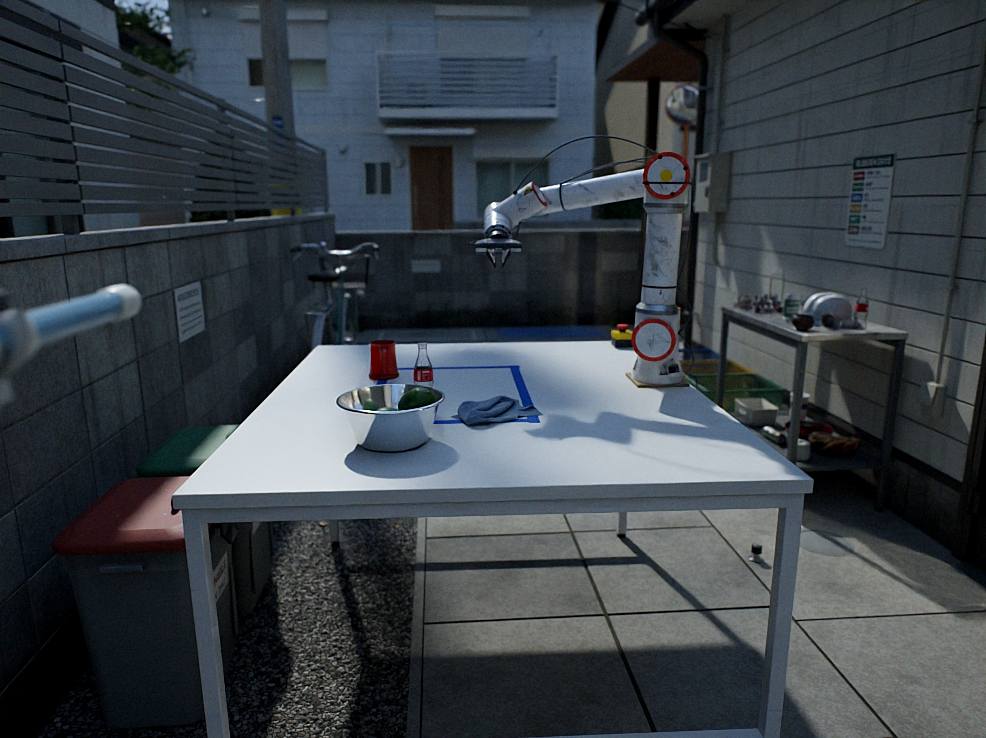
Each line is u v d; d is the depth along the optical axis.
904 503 2.999
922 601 2.391
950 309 2.694
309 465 1.440
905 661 2.080
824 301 3.039
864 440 3.250
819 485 3.373
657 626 2.262
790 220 3.892
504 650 2.147
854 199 3.285
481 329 7.617
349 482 1.350
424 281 7.568
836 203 3.442
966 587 2.476
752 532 2.899
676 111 12.116
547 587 2.497
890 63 3.012
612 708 1.898
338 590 2.493
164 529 1.713
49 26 2.016
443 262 7.537
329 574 2.601
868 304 2.935
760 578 2.545
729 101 4.655
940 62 2.716
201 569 1.344
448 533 2.910
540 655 2.122
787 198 3.938
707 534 2.884
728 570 2.601
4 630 1.699
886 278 3.073
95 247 2.171
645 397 1.924
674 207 1.798
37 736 1.816
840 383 3.445
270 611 2.367
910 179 2.903
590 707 1.902
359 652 2.146
